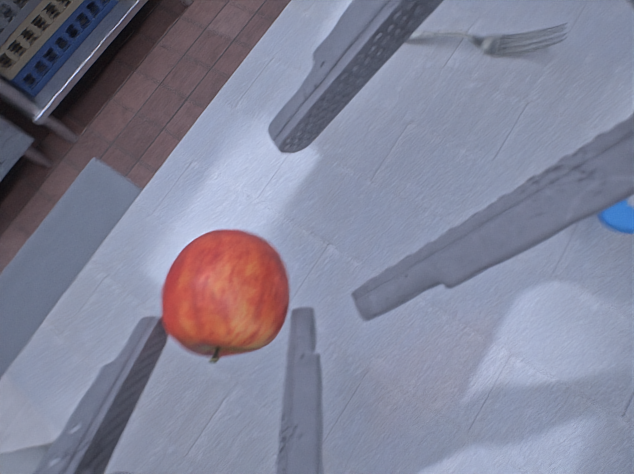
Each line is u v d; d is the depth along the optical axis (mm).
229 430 320
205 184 395
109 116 1634
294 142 159
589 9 382
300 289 346
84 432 143
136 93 1647
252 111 412
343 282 341
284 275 200
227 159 400
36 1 1310
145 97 1631
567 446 277
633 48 361
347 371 319
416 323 321
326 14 435
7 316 1421
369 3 120
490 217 104
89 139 1615
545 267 317
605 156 84
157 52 1698
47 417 350
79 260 1440
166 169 409
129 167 1536
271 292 186
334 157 380
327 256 351
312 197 371
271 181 383
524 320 308
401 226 348
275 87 417
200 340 181
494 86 374
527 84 368
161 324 206
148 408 337
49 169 1605
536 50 378
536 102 361
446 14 408
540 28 384
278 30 440
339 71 132
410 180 359
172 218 390
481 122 365
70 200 1525
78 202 1520
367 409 308
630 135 81
